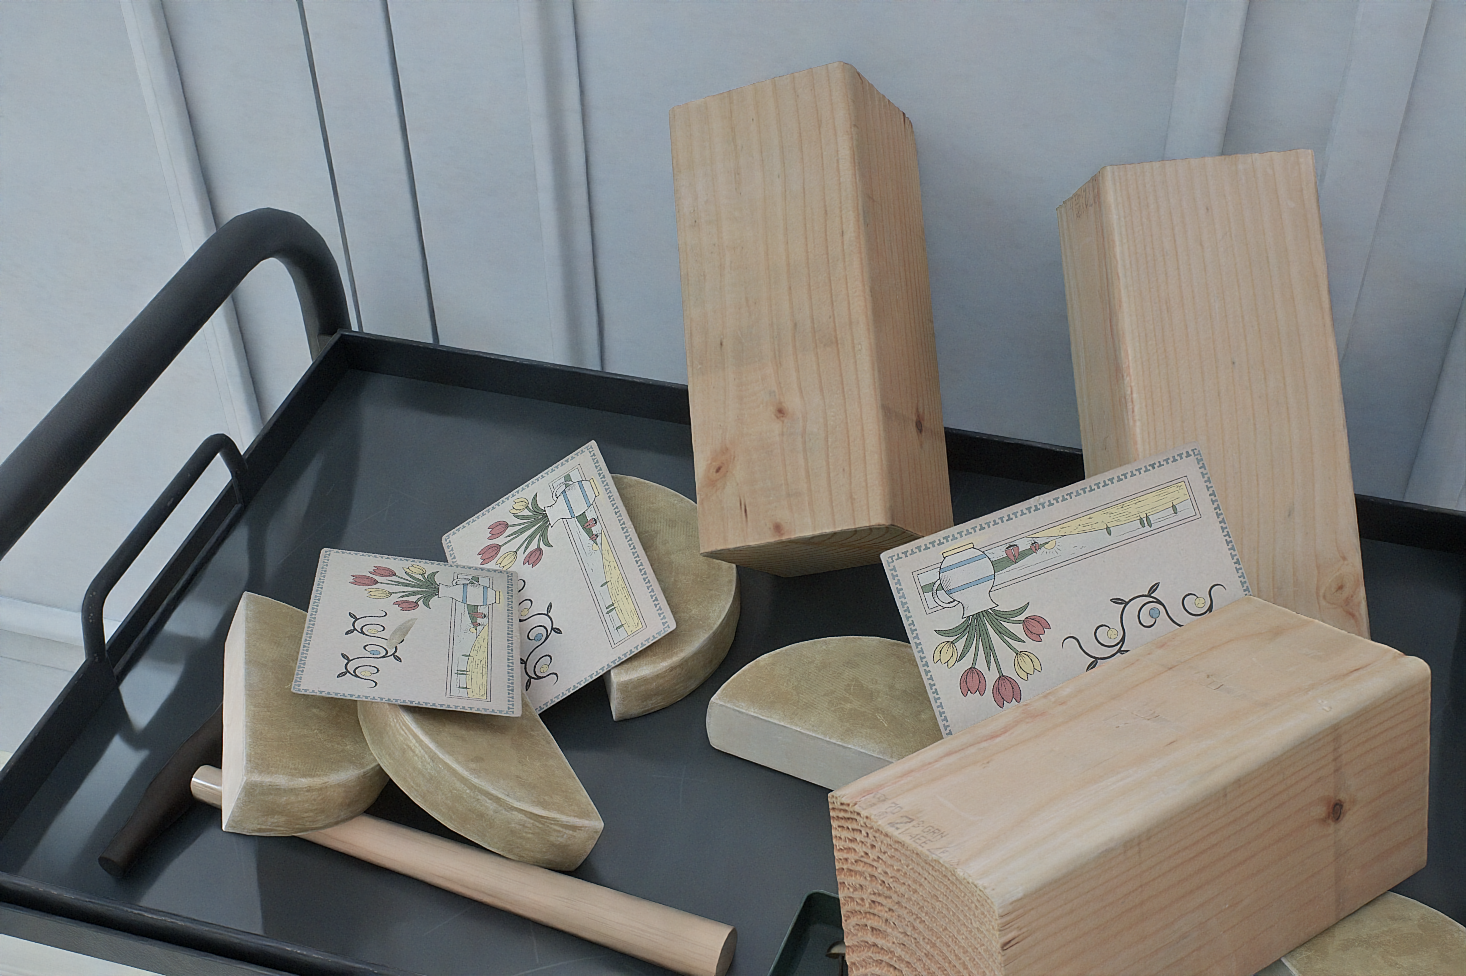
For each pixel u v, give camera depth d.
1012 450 0.891
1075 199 0.782
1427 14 0.751
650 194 0.925
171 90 0.951
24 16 0.963
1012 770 0.610
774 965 0.664
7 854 0.736
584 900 0.690
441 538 0.876
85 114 0.995
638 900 0.692
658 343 0.986
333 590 0.783
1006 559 0.722
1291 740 0.610
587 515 0.837
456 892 0.711
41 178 1.035
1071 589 0.722
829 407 0.758
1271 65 0.790
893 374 0.773
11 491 0.731
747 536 0.766
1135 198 0.733
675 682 0.782
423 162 0.952
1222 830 0.599
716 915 0.708
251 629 0.765
